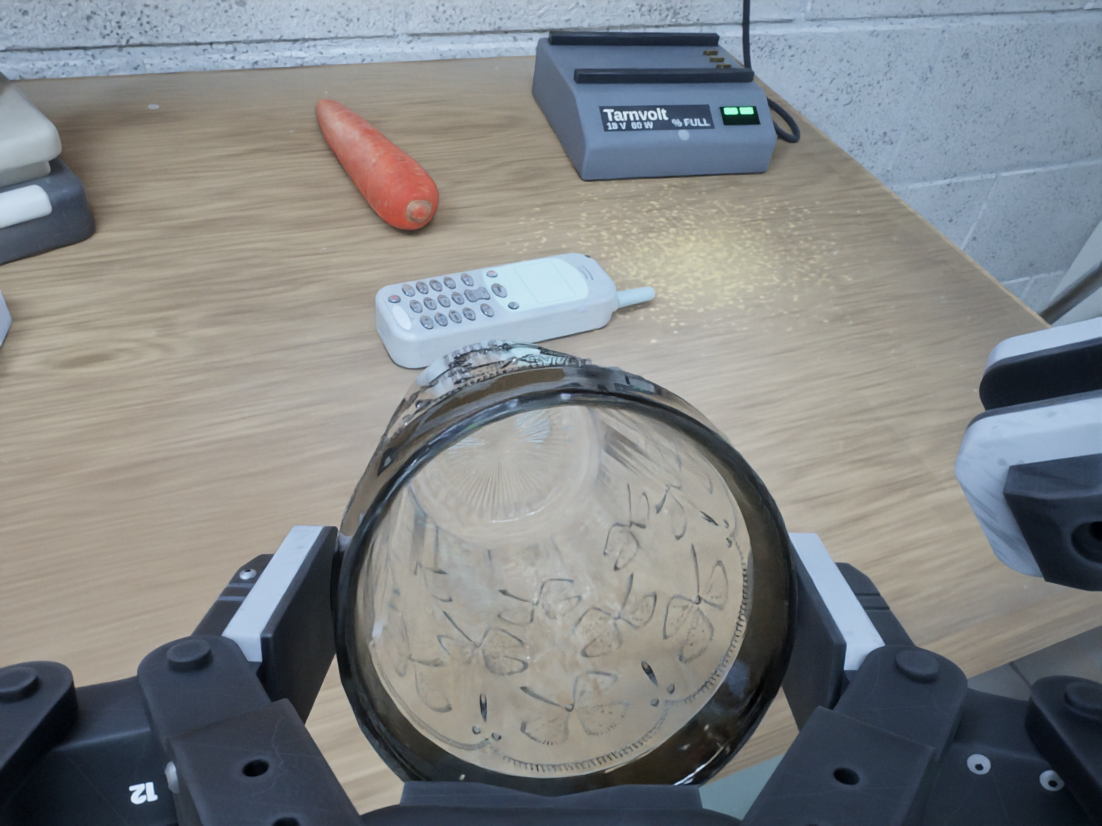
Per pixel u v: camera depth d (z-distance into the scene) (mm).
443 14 725
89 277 486
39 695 103
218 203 551
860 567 413
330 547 148
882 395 504
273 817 79
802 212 638
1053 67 1064
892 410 496
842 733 92
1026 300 1417
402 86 695
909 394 508
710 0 814
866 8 892
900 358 531
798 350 523
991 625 399
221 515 387
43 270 485
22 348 441
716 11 824
